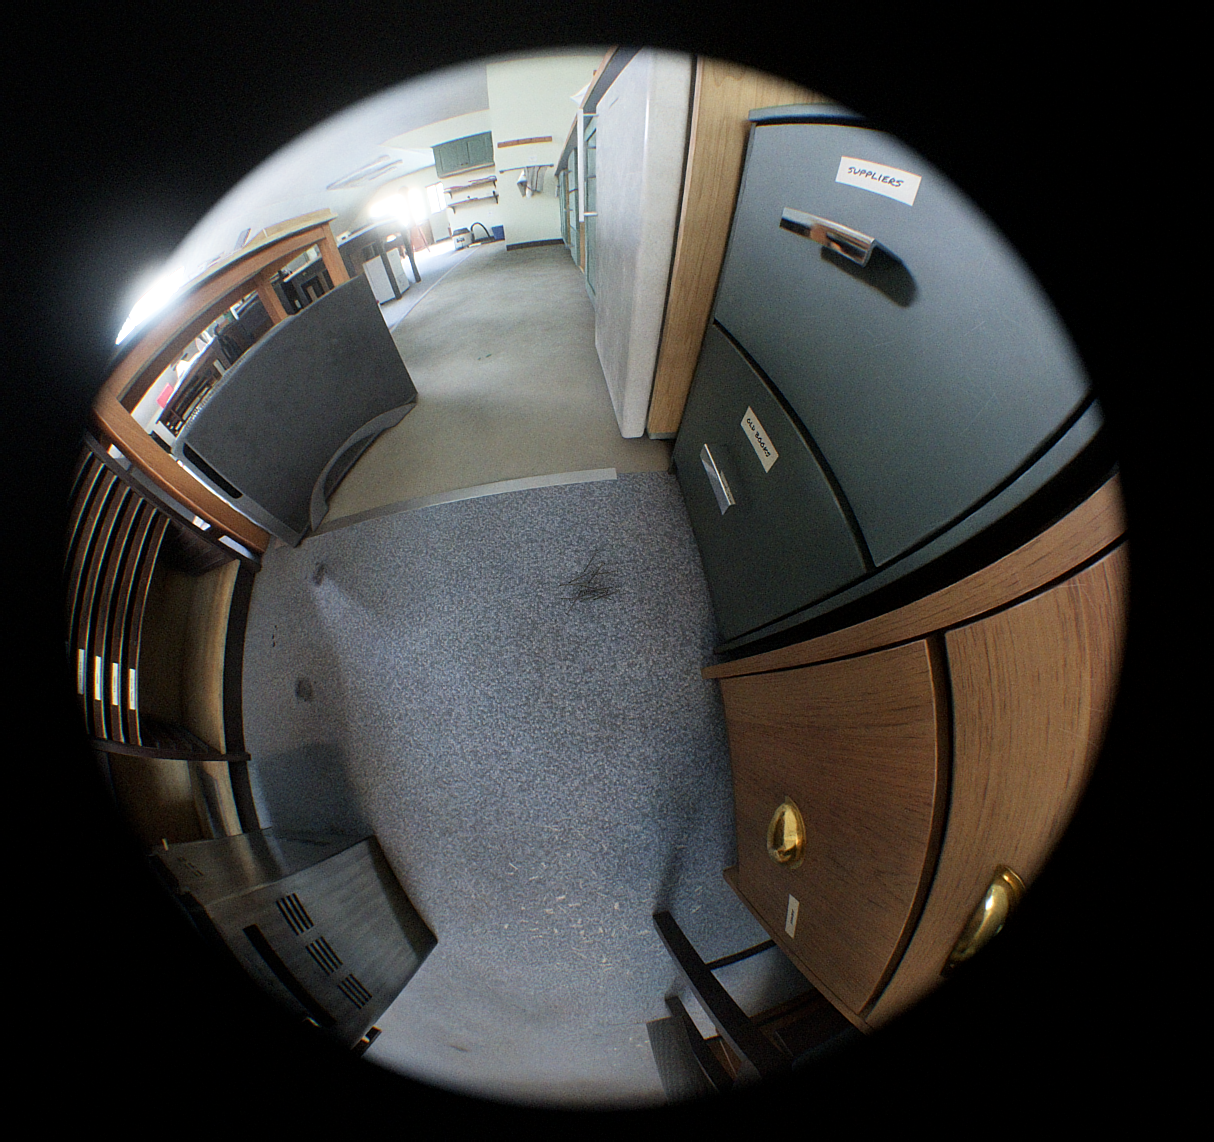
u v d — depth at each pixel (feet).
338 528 1.968
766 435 0.896
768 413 0.851
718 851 1.226
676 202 0.557
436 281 4.843
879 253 0.173
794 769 0.733
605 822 1.327
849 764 0.497
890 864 0.241
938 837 0.173
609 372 2.066
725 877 1.110
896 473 0.423
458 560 1.868
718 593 1.530
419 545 1.908
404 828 1.231
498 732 1.506
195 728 0.856
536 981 0.760
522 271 4.439
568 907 1.092
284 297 2.616
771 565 1.020
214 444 0.755
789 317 0.568
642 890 1.143
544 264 4.667
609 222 1.009
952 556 0.373
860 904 0.249
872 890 0.243
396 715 1.505
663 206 0.582
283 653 1.582
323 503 1.961
